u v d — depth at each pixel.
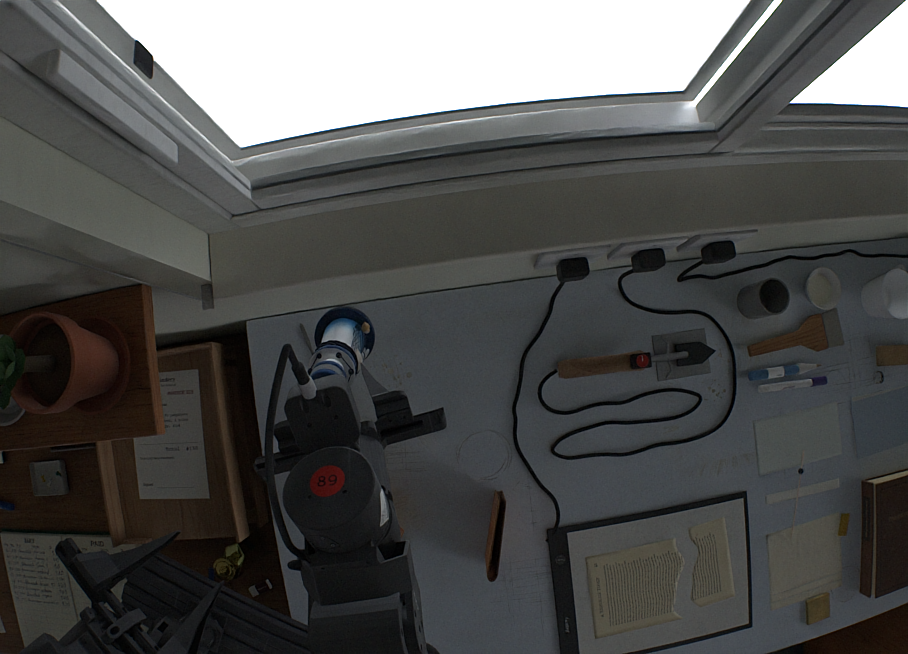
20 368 0.335
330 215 0.551
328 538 0.329
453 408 0.826
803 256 0.826
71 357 0.404
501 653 0.806
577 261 0.662
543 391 0.825
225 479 0.868
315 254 0.550
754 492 0.809
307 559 0.356
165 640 0.643
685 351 0.808
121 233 0.388
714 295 0.826
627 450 0.818
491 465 0.821
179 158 0.380
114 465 0.873
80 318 0.486
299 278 0.549
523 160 0.501
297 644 0.780
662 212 0.544
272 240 0.551
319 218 0.551
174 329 0.824
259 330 0.838
